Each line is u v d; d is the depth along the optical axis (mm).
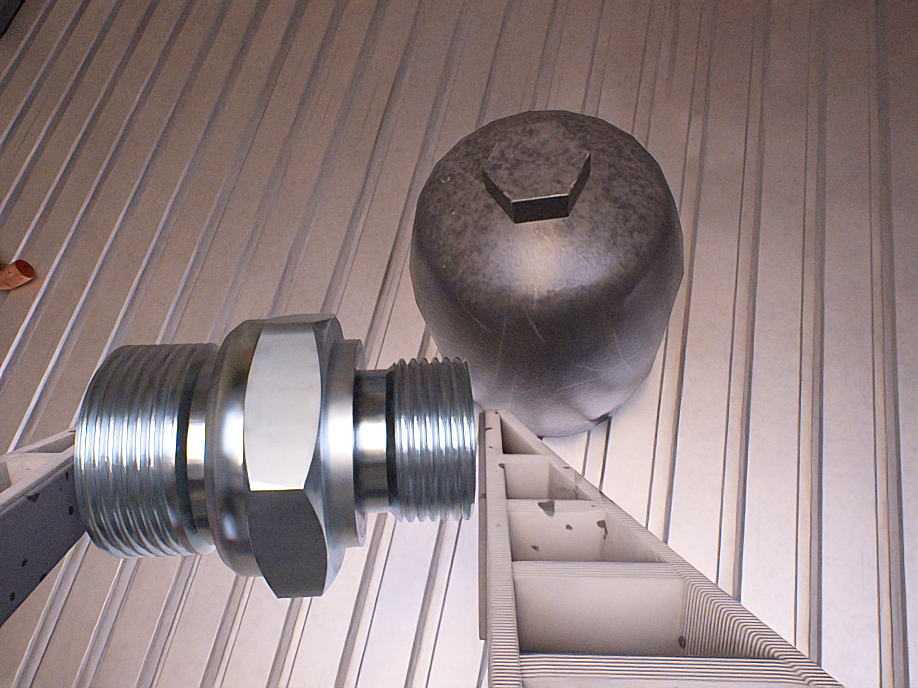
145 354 100
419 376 101
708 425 324
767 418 321
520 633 67
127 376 94
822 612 285
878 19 415
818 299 345
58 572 349
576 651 67
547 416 280
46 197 462
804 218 361
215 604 329
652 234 215
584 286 210
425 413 95
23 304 426
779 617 287
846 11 411
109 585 342
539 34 446
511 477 91
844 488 303
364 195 425
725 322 344
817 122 397
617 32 435
